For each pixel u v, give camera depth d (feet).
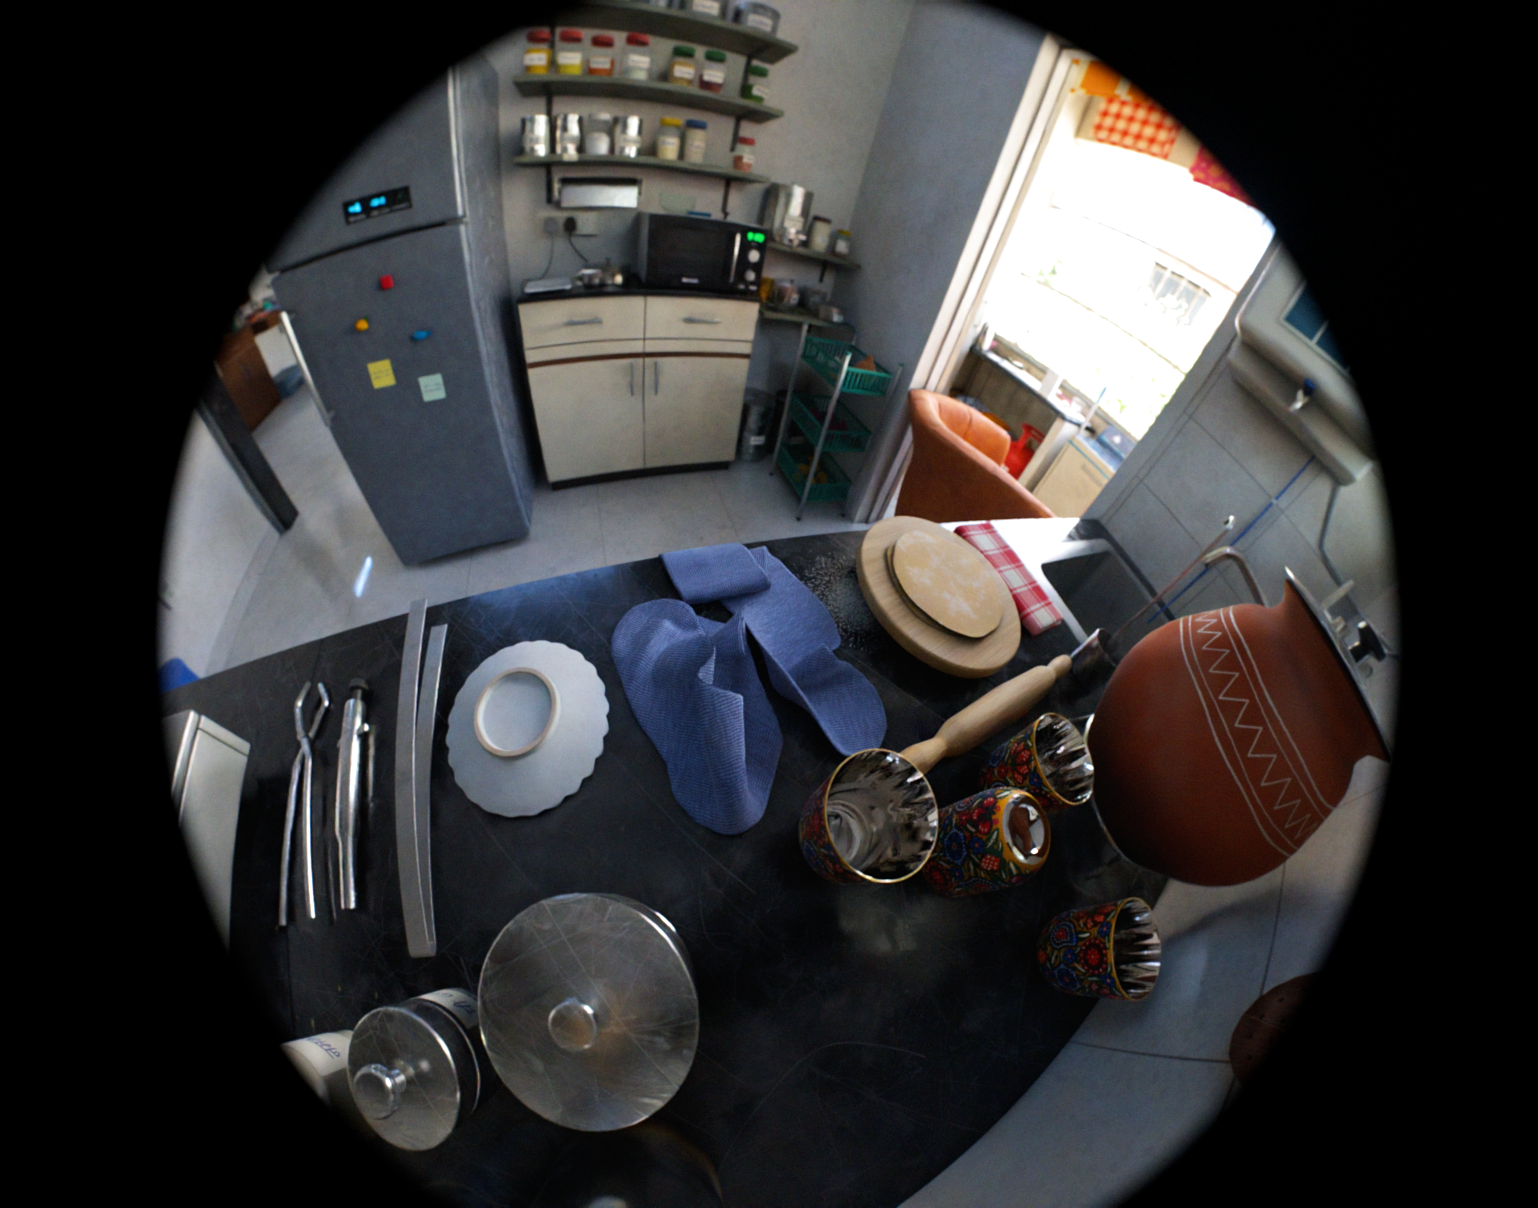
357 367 1.968
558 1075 0.381
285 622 2.935
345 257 1.287
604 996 0.478
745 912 0.788
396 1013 0.323
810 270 4.888
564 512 5.084
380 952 0.487
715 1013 0.648
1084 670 1.431
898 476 5.791
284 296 1.121
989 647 1.272
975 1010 0.718
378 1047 0.275
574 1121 0.344
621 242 3.658
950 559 1.468
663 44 1.783
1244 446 1.465
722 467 6.356
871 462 5.540
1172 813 0.627
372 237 1.329
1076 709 1.380
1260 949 0.413
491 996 0.421
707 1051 0.596
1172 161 2.301
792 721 1.087
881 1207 0.411
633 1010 0.477
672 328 4.034
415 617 0.827
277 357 5.256
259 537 3.025
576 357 3.802
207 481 1.885
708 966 0.703
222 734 0.404
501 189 2.397
